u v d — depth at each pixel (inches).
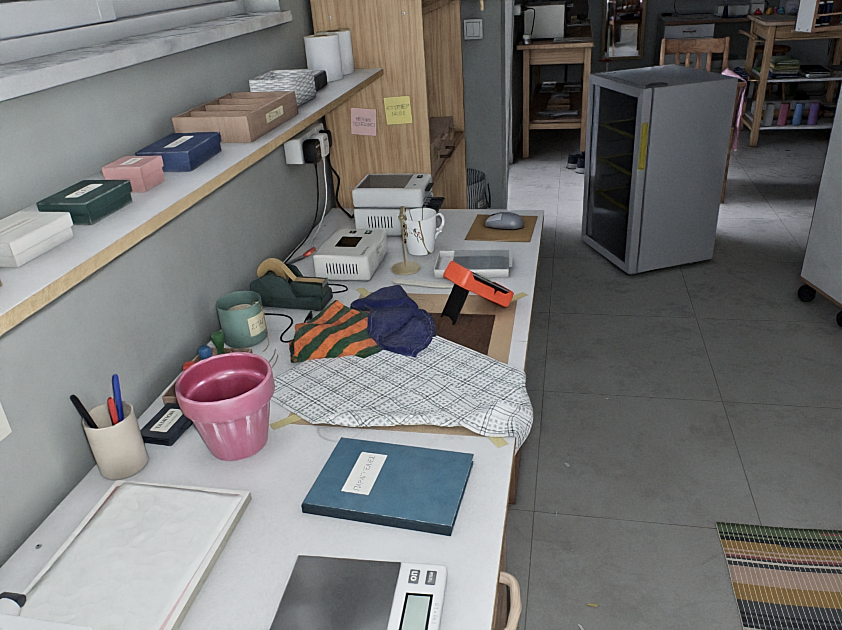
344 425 43.26
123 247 31.43
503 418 42.47
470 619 30.45
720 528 71.83
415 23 71.70
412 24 71.80
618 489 78.07
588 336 108.74
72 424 40.46
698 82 113.41
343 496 37.09
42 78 35.62
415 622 29.55
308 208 75.98
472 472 39.01
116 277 43.93
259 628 30.73
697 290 120.40
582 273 129.54
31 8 41.29
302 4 72.16
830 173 104.13
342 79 68.06
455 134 101.16
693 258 128.94
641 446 84.42
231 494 37.81
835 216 103.99
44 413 38.23
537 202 166.90
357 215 72.07
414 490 37.16
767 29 184.62
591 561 69.25
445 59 98.19
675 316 112.68
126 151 44.44
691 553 69.35
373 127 77.78
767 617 62.20
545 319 114.56
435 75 99.51
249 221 62.00
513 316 55.14
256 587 32.76
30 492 37.44
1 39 40.10
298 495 38.23
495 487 37.80
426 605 30.28
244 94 53.99
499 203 132.26
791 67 187.33
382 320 52.80
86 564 33.95
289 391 47.30
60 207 32.71
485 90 122.87
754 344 103.55
